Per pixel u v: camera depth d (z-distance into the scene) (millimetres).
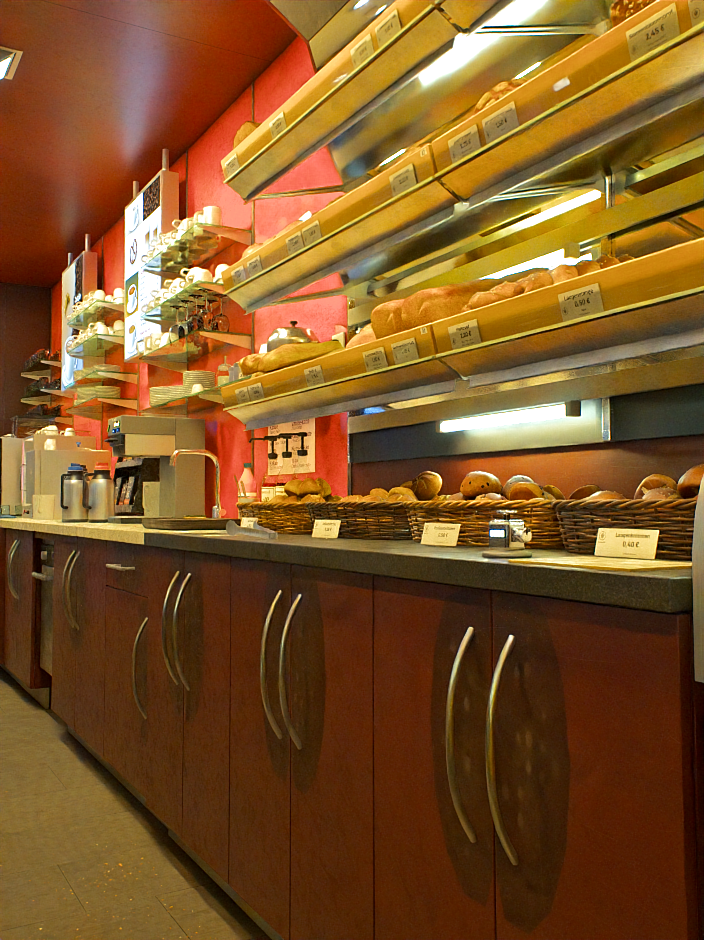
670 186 1877
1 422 7390
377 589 1579
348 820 1653
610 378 2010
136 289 4927
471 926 1332
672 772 1019
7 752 3687
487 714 1235
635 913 1064
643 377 1928
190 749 2391
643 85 1407
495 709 1235
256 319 3844
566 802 1164
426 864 1434
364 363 2066
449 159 1793
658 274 1323
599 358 1517
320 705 1756
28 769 3447
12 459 6148
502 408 2335
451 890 1376
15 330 7468
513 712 1257
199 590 2357
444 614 1403
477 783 1324
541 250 2217
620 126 1491
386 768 1542
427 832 1433
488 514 1679
